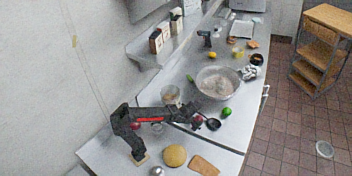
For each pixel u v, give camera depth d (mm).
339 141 880
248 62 1227
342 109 1108
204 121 873
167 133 853
